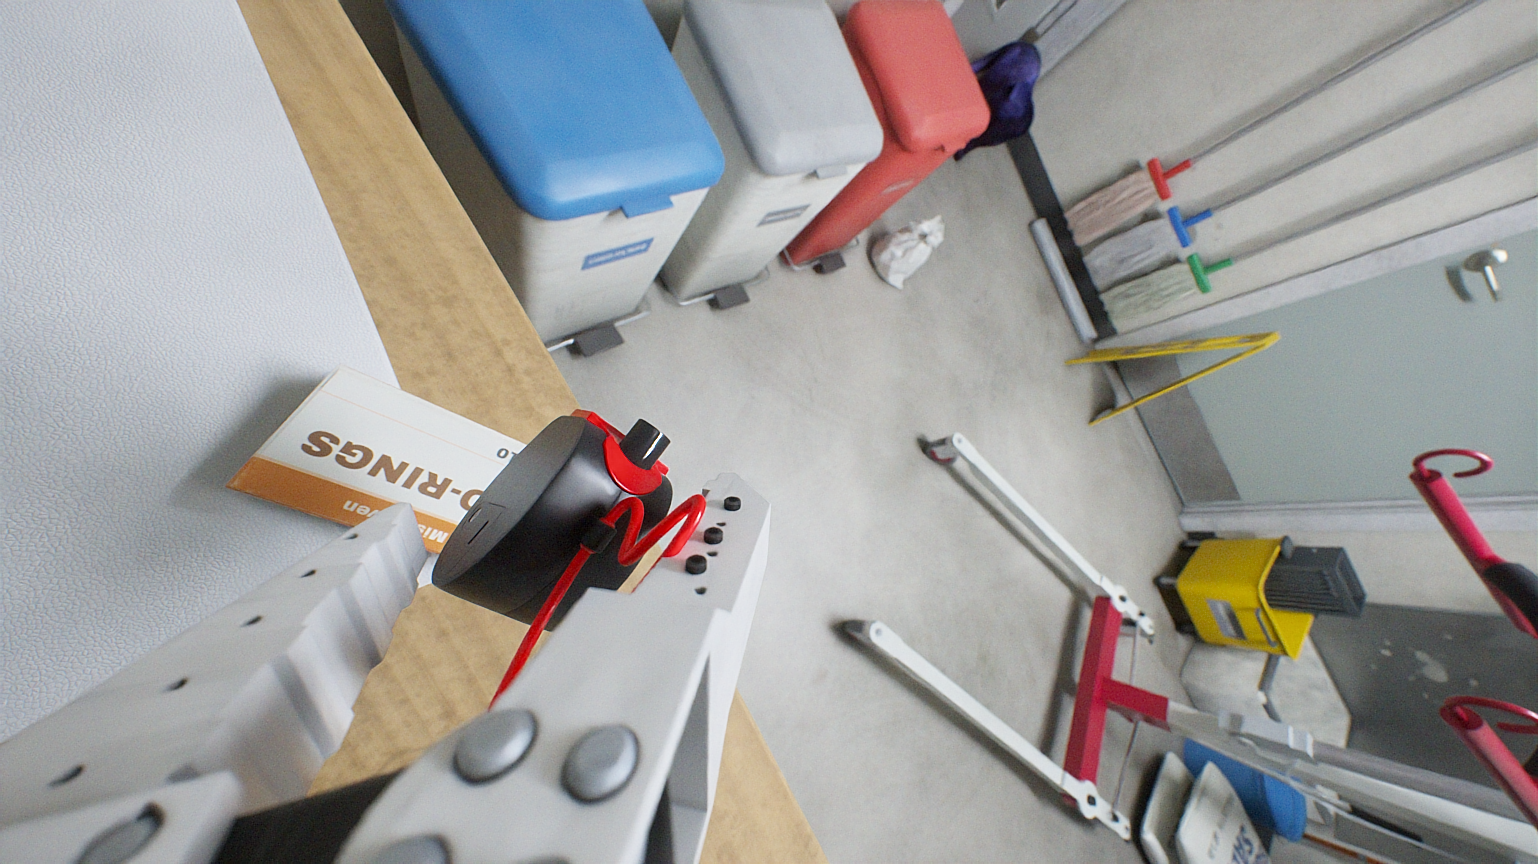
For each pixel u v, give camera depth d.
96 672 0.156
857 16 0.991
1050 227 2.289
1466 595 1.886
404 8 0.567
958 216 1.992
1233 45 1.701
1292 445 2.086
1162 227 1.952
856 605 1.379
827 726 1.262
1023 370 2.027
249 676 0.061
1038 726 1.659
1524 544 1.738
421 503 0.181
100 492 0.163
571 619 0.058
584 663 0.052
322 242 0.201
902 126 1.015
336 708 0.074
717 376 1.289
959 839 1.407
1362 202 1.649
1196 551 2.244
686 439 1.211
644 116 0.682
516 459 0.135
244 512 0.176
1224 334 2.079
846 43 1.029
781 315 1.438
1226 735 1.427
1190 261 1.937
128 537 0.163
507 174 0.589
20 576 0.153
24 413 0.159
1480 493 1.804
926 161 1.174
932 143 1.056
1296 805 1.934
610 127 0.652
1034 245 2.251
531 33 0.622
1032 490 1.902
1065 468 2.044
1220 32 1.709
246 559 0.174
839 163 0.904
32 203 0.168
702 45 0.790
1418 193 1.573
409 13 0.568
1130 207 1.989
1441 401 1.769
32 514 0.156
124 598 0.161
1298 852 1.983
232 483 0.160
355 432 0.176
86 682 0.155
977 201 2.080
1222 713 1.388
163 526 0.167
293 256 0.196
